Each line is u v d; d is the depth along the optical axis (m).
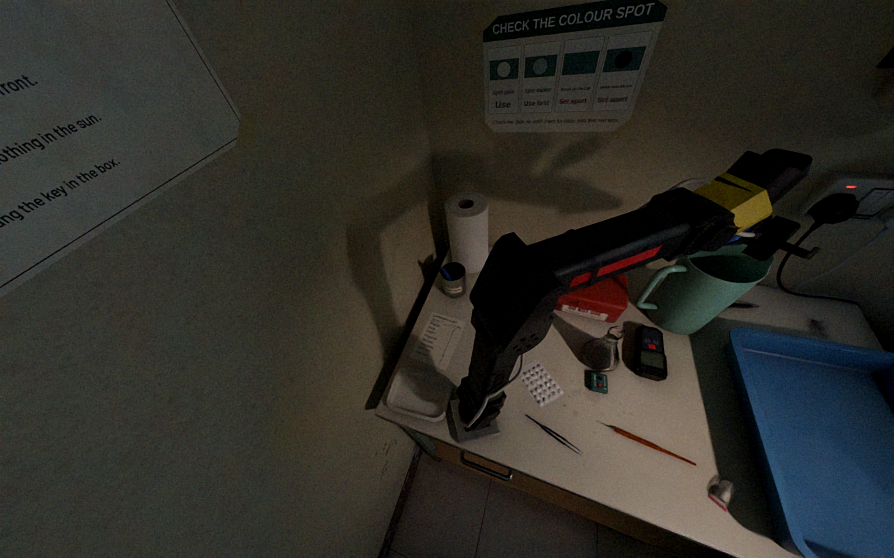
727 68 0.480
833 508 0.465
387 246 0.665
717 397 0.590
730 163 0.577
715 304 0.575
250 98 0.319
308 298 0.459
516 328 0.292
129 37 0.223
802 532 0.454
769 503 0.474
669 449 0.547
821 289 0.705
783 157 0.368
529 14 0.514
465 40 0.576
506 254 0.299
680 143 0.581
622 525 0.942
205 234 0.302
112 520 0.272
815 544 0.444
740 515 0.478
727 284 0.529
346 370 0.601
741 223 0.332
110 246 0.237
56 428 0.227
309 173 0.414
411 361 0.739
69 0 0.194
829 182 0.534
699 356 0.644
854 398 0.552
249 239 0.348
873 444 0.507
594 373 0.643
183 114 0.264
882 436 0.512
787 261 0.683
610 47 0.509
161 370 0.287
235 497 0.399
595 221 0.779
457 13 0.548
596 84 0.555
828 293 0.707
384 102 0.551
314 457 0.553
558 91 0.585
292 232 0.406
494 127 0.683
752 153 0.332
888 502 0.461
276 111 0.350
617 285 0.701
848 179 0.512
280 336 0.420
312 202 0.430
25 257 0.197
